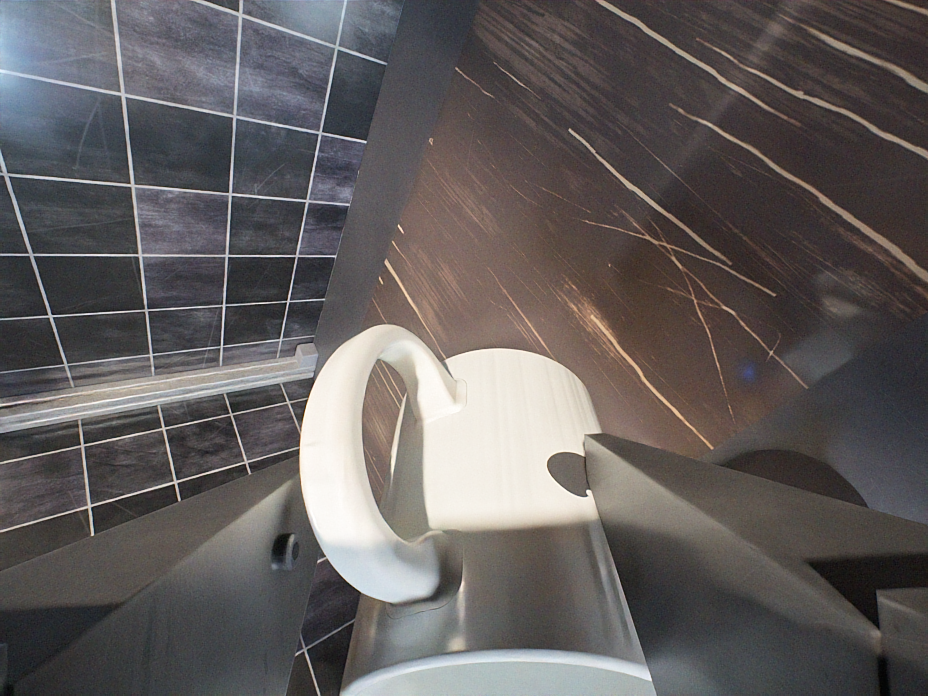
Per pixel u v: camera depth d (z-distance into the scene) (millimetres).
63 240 537
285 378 925
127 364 731
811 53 246
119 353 706
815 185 253
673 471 71
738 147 279
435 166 524
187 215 592
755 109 270
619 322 363
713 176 293
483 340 501
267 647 67
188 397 813
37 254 534
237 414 839
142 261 609
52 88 428
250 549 64
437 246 544
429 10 494
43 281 561
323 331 886
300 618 80
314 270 786
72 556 51
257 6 461
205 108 508
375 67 571
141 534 57
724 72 280
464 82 465
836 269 251
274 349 894
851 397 254
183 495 706
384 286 662
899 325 234
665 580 64
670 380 336
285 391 919
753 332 288
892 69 222
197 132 522
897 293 233
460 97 474
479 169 466
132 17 419
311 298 836
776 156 265
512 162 429
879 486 250
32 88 421
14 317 577
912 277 227
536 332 436
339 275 787
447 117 495
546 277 416
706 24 284
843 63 236
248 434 821
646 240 335
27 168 465
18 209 489
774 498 57
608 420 385
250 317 793
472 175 476
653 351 343
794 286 267
